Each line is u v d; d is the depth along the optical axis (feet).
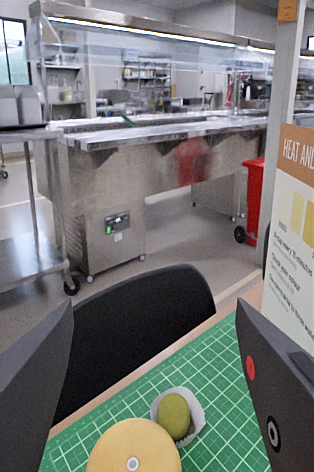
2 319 6.423
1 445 0.251
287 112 6.968
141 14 25.886
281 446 0.296
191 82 28.285
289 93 6.855
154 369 1.656
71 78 23.164
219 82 32.812
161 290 2.161
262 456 1.258
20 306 6.815
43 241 7.747
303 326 1.481
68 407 1.760
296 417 0.268
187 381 1.587
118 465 0.967
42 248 7.406
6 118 5.856
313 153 1.370
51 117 20.819
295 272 1.550
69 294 7.107
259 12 25.504
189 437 1.239
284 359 0.287
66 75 22.869
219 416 1.415
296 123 12.105
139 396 1.508
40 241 7.746
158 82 28.568
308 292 1.432
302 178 1.467
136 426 1.073
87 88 13.971
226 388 1.549
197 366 1.674
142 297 2.085
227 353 1.757
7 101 5.806
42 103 21.359
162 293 2.168
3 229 10.570
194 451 1.276
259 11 25.477
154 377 1.609
